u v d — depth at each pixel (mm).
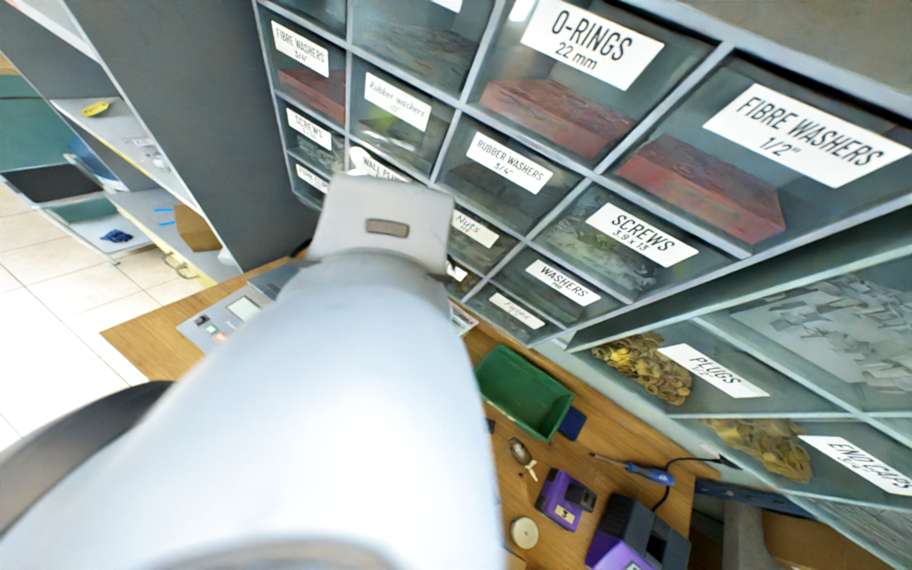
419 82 279
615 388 694
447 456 52
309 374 56
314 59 328
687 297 333
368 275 117
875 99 148
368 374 59
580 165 249
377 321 78
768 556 583
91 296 1343
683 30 212
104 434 104
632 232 262
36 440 98
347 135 387
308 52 326
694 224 233
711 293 304
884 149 156
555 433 692
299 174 526
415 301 101
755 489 660
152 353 574
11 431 1003
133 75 345
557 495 569
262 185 598
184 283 1500
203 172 493
